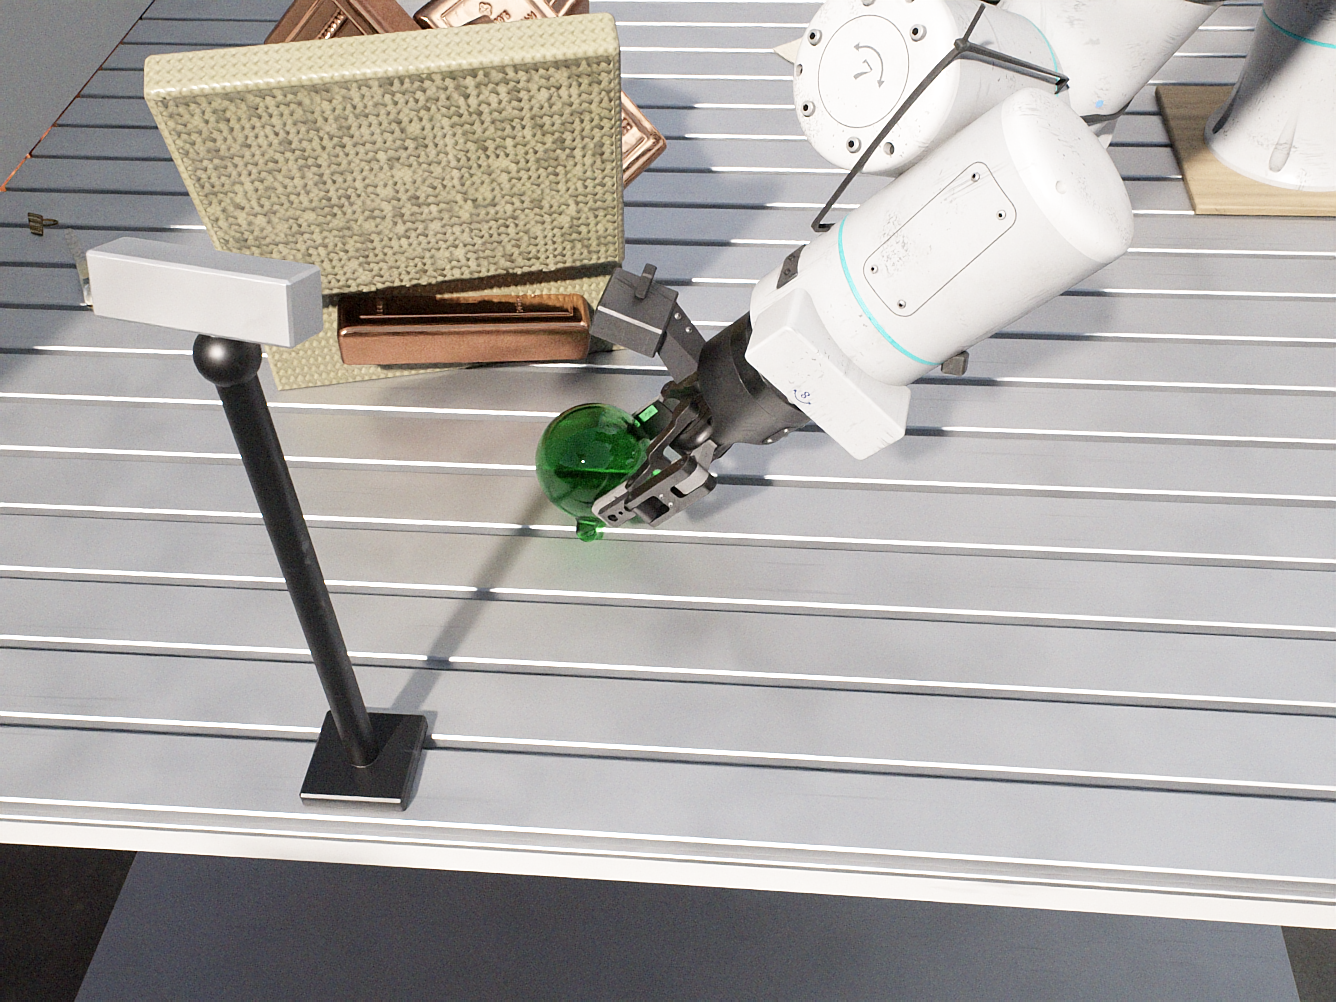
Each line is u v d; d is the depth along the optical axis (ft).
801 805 2.455
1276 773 2.474
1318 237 3.675
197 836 2.596
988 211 2.115
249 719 2.631
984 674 2.654
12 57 4.103
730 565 2.882
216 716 2.639
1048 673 2.651
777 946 4.406
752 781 2.494
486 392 3.318
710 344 2.618
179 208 3.959
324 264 2.952
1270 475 3.026
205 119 2.523
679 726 2.587
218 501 3.071
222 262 1.731
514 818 2.454
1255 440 3.117
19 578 2.966
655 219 3.844
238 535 2.992
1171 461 3.069
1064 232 2.082
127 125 4.329
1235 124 3.869
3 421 3.295
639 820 2.443
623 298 2.567
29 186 4.074
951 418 3.197
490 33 2.533
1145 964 4.328
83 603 2.862
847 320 2.319
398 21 2.894
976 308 2.223
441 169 2.742
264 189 2.713
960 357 2.382
